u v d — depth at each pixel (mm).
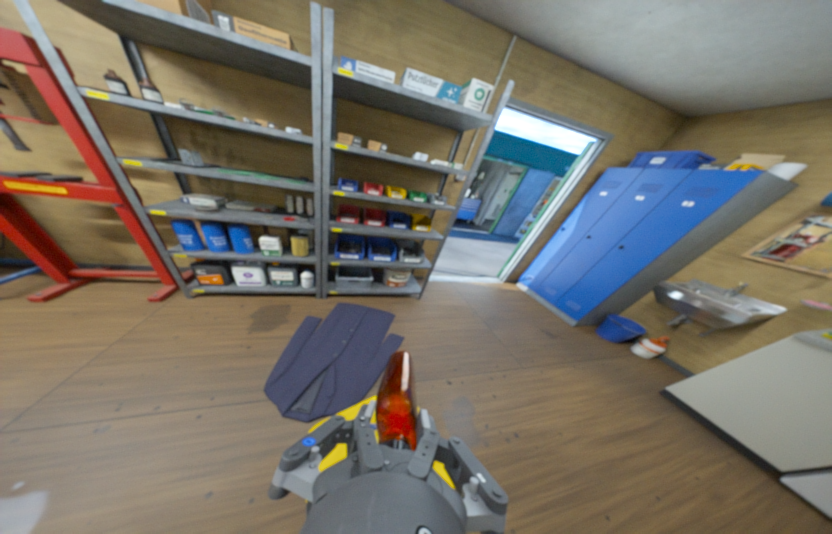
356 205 1750
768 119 1467
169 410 910
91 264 1630
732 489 1014
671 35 1060
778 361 1080
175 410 914
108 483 700
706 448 1182
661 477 1007
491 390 1282
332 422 164
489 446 1000
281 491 117
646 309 1977
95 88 1075
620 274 1772
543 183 5019
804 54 1026
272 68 1006
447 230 1598
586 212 2057
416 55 1231
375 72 1000
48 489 668
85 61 1015
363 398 1098
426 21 1151
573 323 2116
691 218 1432
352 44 1152
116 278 1606
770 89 1301
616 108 1654
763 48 1035
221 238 1357
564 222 2354
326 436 147
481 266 3296
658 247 1571
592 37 1166
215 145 1317
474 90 1123
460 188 1836
